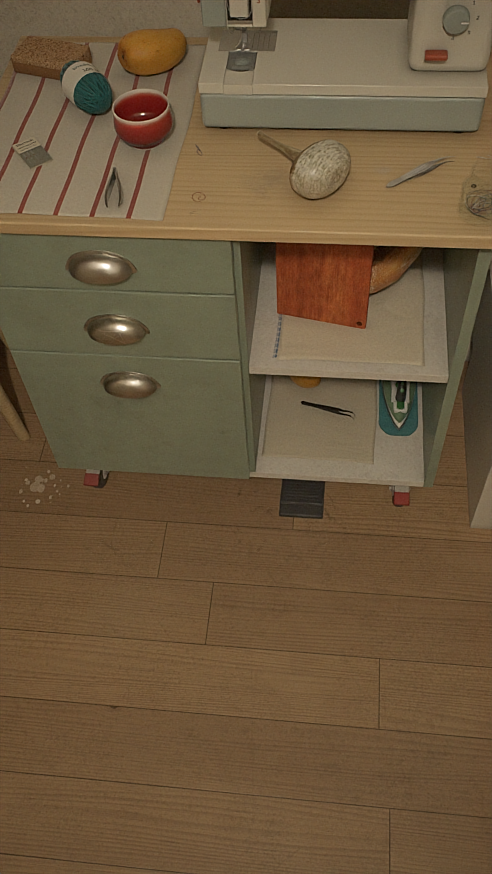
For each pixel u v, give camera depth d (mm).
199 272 1184
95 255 1171
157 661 1554
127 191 1153
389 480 1609
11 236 1165
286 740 1461
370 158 1170
